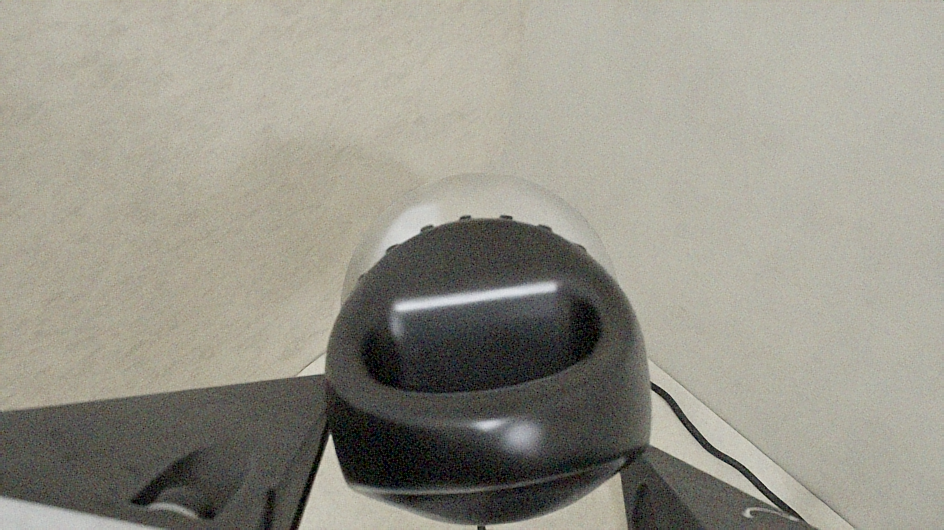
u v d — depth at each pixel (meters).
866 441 0.428
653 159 0.418
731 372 0.482
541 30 0.422
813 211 0.360
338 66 0.324
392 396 0.079
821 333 0.403
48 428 0.070
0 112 0.219
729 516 0.093
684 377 0.524
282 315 0.434
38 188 0.247
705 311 0.464
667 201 0.430
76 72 0.229
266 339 0.438
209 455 0.075
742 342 0.456
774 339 0.433
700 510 0.092
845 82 0.309
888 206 0.329
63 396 0.328
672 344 0.511
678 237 0.442
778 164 0.358
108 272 0.299
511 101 0.480
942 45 0.273
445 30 0.369
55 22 0.214
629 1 0.365
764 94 0.341
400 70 0.362
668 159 0.410
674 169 0.411
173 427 0.078
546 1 0.406
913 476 0.416
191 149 0.289
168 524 0.057
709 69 0.355
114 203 0.277
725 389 0.497
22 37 0.209
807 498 0.488
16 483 0.058
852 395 0.414
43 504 0.055
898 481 0.428
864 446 0.431
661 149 0.409
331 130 0.351
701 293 0.457
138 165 0.274
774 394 0.463
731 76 0.348
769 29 0.320
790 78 0.327
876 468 0.435
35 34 0.211
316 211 0.388
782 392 0.456
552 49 0.425
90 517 0.053
